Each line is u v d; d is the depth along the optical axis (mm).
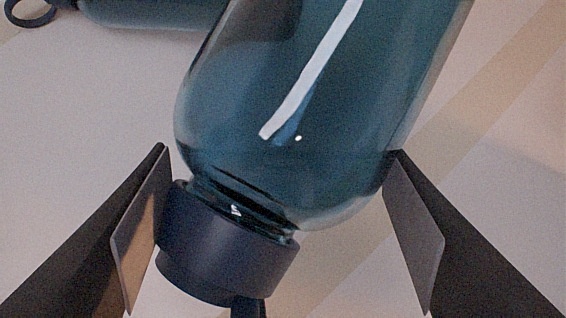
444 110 334
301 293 287
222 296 128
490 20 365
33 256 273
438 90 339
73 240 86
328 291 289
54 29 318
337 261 295
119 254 92
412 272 109
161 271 129
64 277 75
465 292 79
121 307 95
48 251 275
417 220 107
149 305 274
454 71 345
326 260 294
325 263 294
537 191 325
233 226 119
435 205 102
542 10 377
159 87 315
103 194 290
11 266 269
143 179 116
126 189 107
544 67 359
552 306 68
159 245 125
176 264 127
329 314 285
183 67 321
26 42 313
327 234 299
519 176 327
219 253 119
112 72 314
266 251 122
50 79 307
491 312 70
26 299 68
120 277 94
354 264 295
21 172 287
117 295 93
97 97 308
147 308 274
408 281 296
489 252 83
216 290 127
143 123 306
